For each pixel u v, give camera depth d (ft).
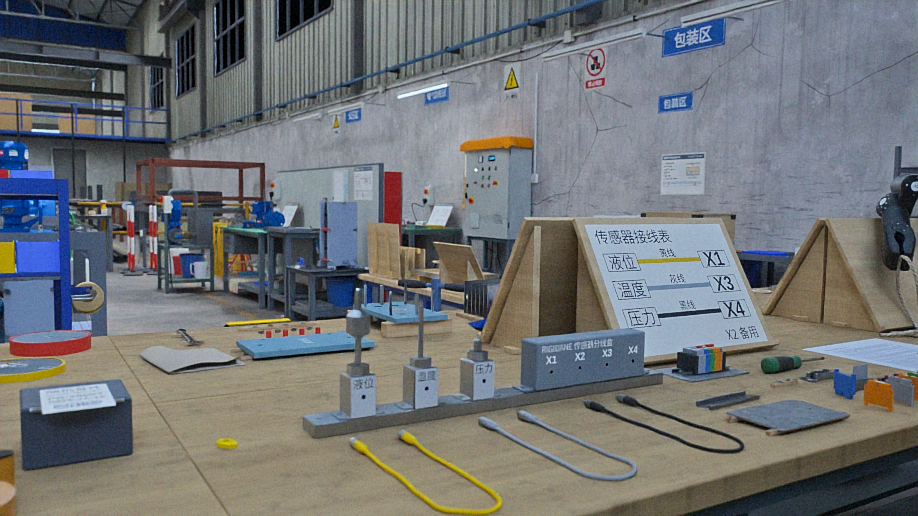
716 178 18.020
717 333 5.250
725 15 15.966
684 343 5.051
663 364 4.916
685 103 18.772
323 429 3.294
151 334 5.699
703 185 18.352
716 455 3.148
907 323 6.377
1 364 4.424
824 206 15.640
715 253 5.640
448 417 3.633
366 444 3.219
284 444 3.203
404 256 17.021
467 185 25.980
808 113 15.897
